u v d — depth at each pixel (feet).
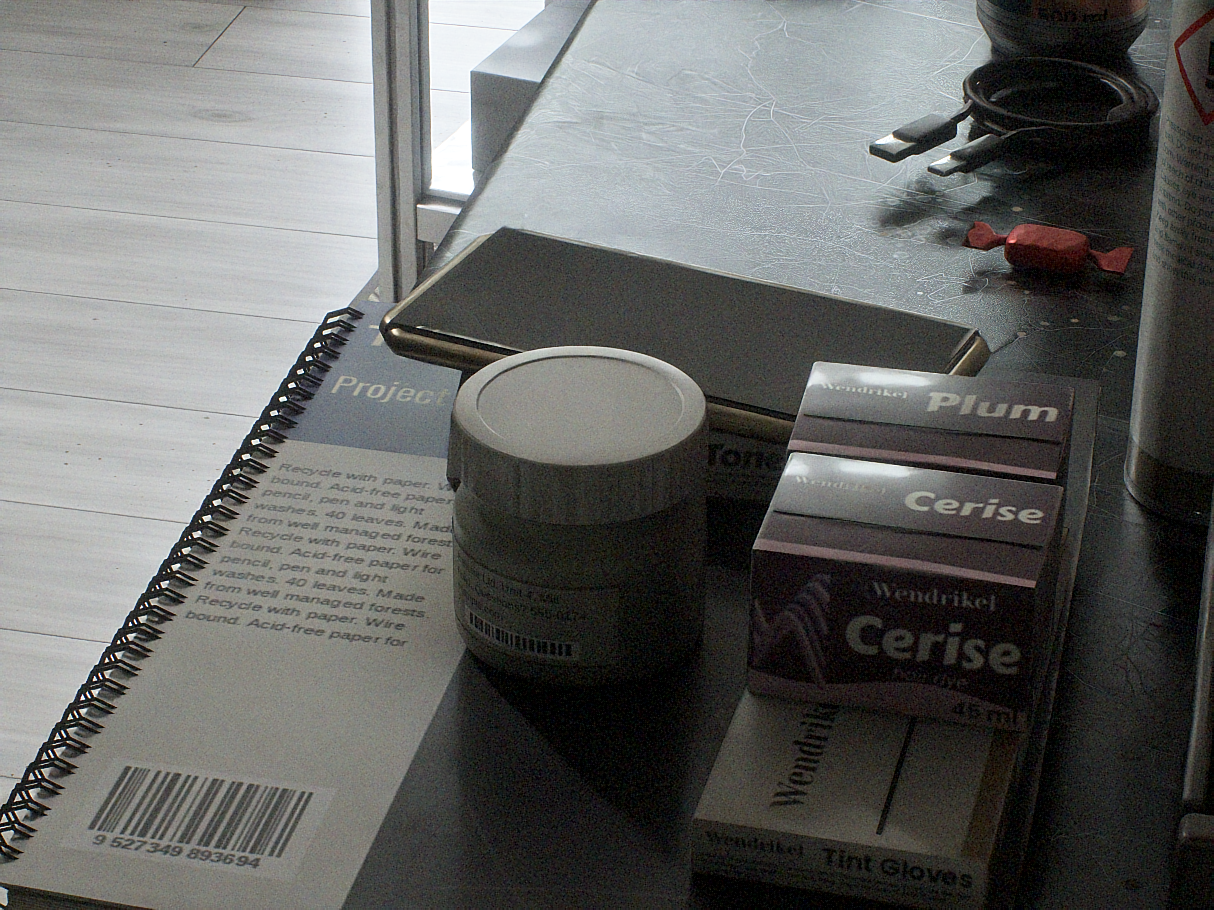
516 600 2.452
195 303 9.956
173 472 9.020
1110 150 3.711
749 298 2.869
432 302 2.857
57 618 8.338
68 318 9.860
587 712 2.464
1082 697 2.703
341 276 10.130
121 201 10.618
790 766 2.310
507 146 3.713
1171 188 2.830
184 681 2.497
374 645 2.545
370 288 10.012
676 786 2.378
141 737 2.428
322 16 12.095
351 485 2.769
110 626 8.306
